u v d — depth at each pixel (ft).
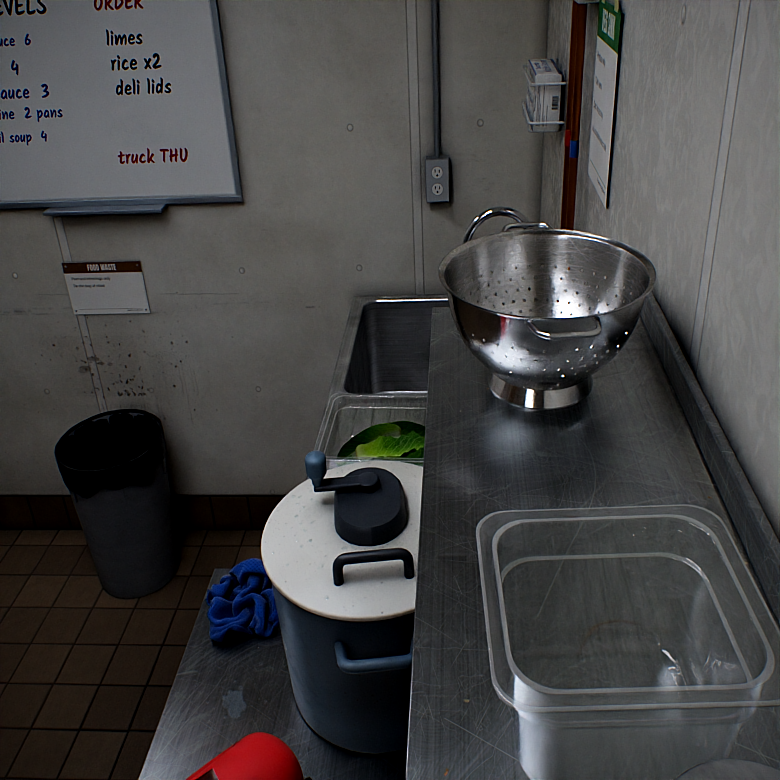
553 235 3.132
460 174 8.000
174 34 7.523
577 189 5.575
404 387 8.847
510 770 1.670
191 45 7.559
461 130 7.803
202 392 9.347
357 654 3.551
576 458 2.588
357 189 8.134
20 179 8.261
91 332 9.075
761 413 2.210
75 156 8.115
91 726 7.833
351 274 8.560
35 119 7.969
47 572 9.737
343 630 3.489
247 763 2.140
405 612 3.431
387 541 3.724
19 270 8.777
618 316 2.562
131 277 8.718
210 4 7.385
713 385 2.626
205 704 4.202
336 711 3.793
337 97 7.733
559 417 2.797
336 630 3.501
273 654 4.464
